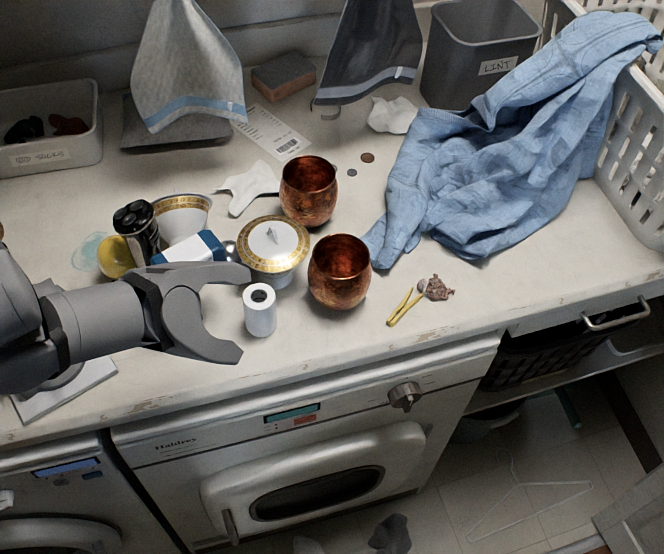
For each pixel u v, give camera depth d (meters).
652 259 1.053
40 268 0.981
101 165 1.111
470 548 1.630
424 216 1.065
